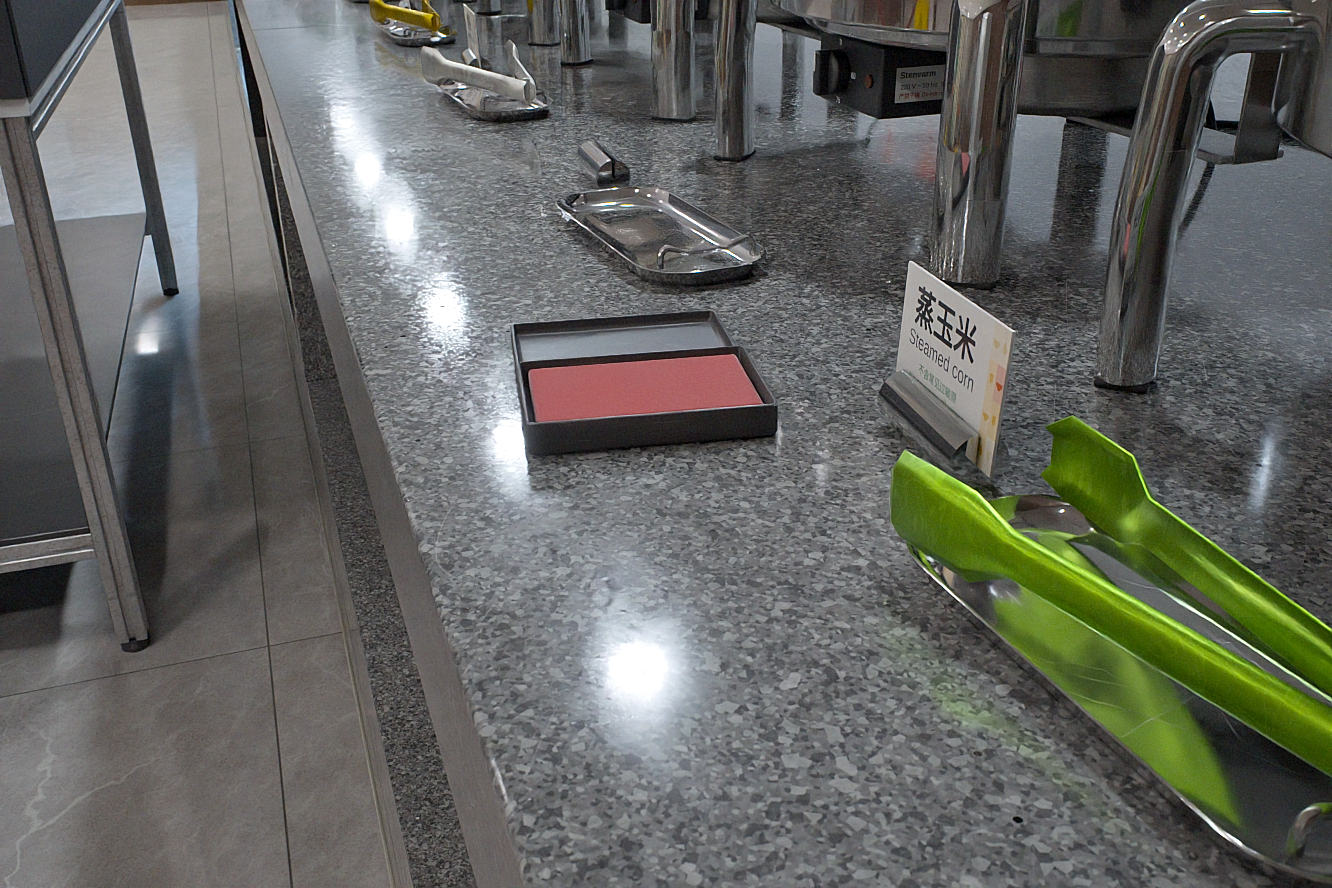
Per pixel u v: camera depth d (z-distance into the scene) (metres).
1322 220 0.843
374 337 0.671
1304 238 0.807
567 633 0.419
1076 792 0.346
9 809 1.682
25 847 1.618
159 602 2.135
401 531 0.538
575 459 0.536
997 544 0.401
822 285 0.737
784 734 0.371
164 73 7.025
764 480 0.516
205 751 1.783
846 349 0.645
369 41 1.653
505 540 0.475
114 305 2.802
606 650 0.410
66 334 1.770
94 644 2.025
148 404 2.888
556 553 0.466
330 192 0.948
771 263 0.776
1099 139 1.071
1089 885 0.316
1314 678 0.352
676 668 0.401
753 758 0.361
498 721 0.378
